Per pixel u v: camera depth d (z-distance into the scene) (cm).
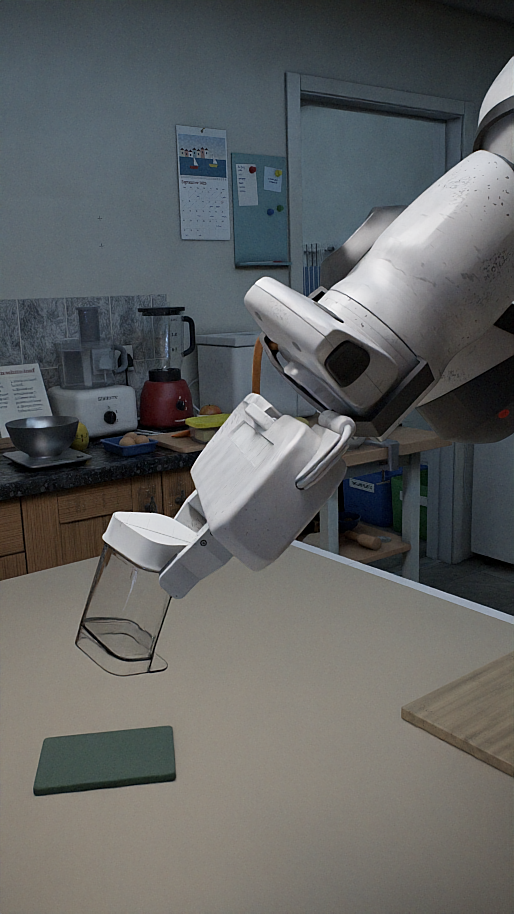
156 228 264.5
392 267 45.7
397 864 72.2
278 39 281.5
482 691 98.9
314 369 43.0
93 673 110.0
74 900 69.0
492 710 94.5
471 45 339.2
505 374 53.8
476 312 45.7
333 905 67.6
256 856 73.7
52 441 200.2
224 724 96.1
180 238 270.4
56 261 246.0
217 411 247.8
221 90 271.1
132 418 238.1
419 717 93.7
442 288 44.7
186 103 264.1
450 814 78.7
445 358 46.9
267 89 281.9
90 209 250.0
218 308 283.8
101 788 84.4
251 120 280.0
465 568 378.8
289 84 285.5
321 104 306.6
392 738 92.1
